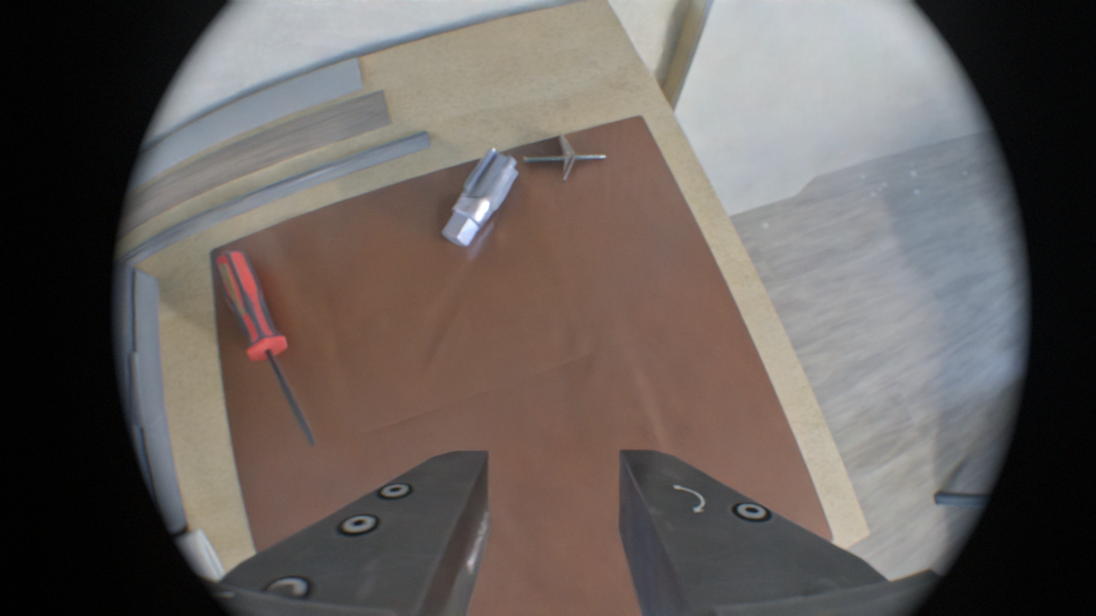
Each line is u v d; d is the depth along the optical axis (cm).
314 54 37.7
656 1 46.4
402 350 30.3
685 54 53.1
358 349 30.2
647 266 32.8
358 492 27.3
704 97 60.6
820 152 95.7
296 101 36.2
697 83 56.9
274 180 34.1
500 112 36.7
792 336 109.4
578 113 36.9
